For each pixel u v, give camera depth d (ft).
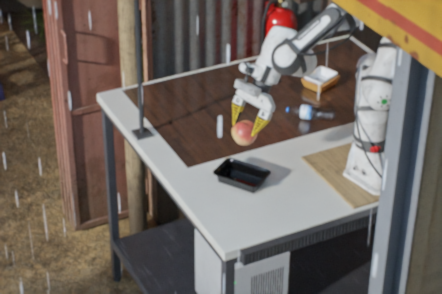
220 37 13.930
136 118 11.955
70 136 13.967
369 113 10.531
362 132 10.622
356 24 9.837
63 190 14.874
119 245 13.449
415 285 9.390
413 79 8.000
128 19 12.914
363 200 10.524
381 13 3.197
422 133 8.182
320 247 13.450
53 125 17.476
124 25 12.961
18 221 15.127
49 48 13.653
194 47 13.784
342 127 11.822
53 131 17.309
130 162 14.119
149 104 12.231
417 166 8.363
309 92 12.516
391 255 8.970
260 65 10.219
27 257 14.405
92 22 13.293
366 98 10.199
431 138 8.479
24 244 14.658
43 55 19.695
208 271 12.102
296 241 10.080
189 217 10.573
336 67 13.082
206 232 10.128
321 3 14.433
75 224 14.771
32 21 20.945
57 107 14.002
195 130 11.730
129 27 12.976
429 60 3.025
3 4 21.688
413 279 9.330
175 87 12.594
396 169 8.191
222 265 10.035
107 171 12.966
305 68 9.962
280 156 11.282
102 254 14.477
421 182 8.707
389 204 8.415
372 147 10.572
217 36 13.878
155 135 11.636
